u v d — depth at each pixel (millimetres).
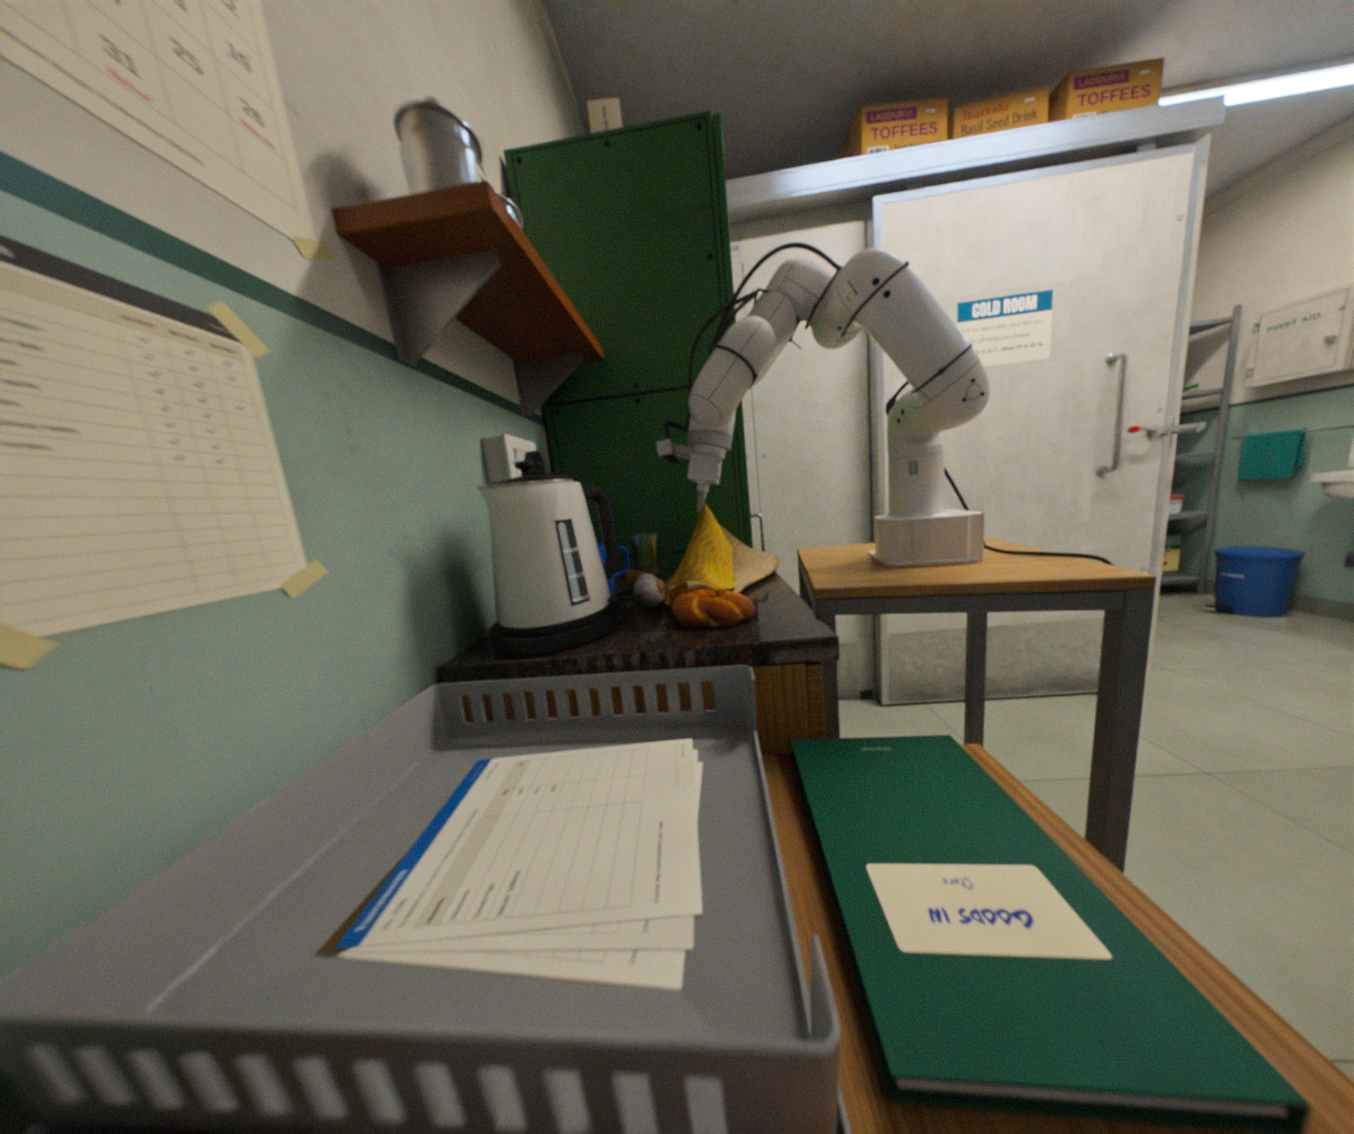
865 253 454
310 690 309
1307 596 2082
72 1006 166
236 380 278
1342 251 1872
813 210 1398
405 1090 129
